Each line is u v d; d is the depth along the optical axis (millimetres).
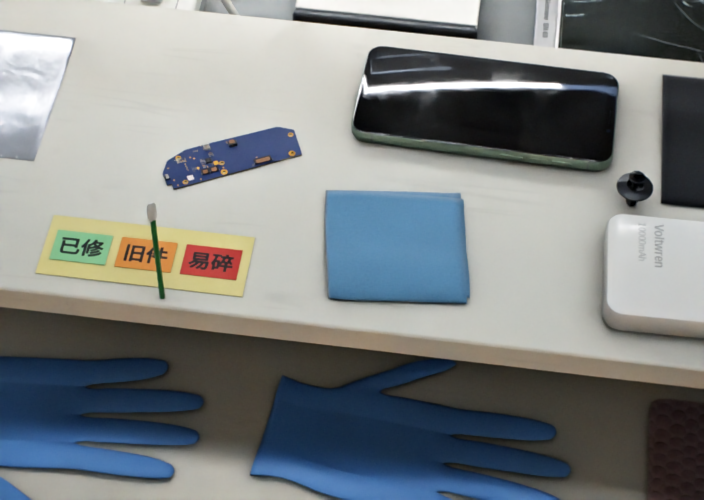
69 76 931
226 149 896
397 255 844
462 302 830
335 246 849
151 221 782
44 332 1186
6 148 893
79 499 1099
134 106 917
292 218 866
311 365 1171
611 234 842
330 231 857
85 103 918
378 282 833
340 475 1109
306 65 939
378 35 956
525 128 898
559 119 902
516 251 854
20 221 863
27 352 1174
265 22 961
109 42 949
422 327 822
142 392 1147
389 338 823
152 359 1166
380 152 897
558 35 1061
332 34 956
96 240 854
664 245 838
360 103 909
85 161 890
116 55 942
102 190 877
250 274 842
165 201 873
